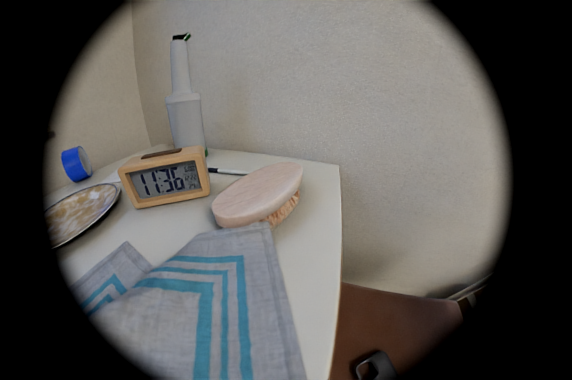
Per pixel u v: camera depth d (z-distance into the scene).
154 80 0.449
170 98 0.279
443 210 0.331
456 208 0.311
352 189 0.412
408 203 0.368
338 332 0.234
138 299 0.075
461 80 0.188
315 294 0.112
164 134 0.562
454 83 0.199
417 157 0.307
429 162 0.299
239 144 0.465
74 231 0.116
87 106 0.323
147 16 0.321
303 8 0.236
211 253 0.145
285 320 0.093
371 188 0.390
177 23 0.319
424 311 0.230
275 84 0.347
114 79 0.385
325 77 0.304
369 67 0.261
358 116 0.321
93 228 0.145
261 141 0.436
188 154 0.195
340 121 0.341
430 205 0.343
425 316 0.219
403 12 0.175
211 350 0.069
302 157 0.419
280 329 0.086
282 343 0.078
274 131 0.409
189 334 0.074
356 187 0.405
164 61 0.398
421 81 0.231
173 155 0.192
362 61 0.260
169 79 0.428
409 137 0.296
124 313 0.062
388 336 0.206
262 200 0.167
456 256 0.371
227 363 0.063
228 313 0.095
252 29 0.290
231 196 0.172
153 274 0.102
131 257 0.123
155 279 0.097
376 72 0.261
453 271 0.402
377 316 0.250
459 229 0.330
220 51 0.339
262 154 0.413
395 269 0.499
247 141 0.451
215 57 0.352
